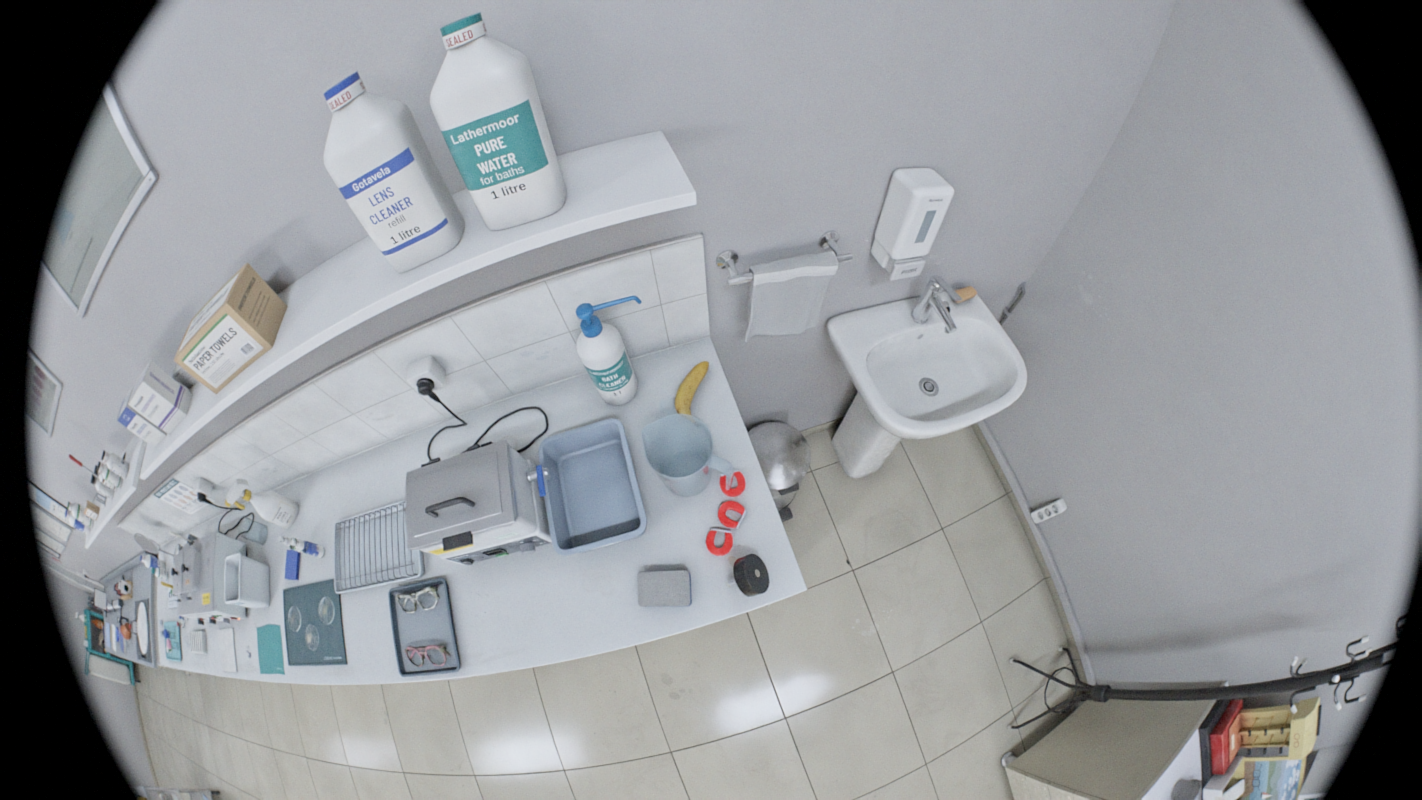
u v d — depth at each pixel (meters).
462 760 1.110
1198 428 0.681
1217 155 0.375
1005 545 1.553
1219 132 0.335
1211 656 0.558
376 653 0.604
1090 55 0.439
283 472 0.735
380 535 0.705
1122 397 0.962
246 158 0.217
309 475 0.793
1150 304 0.773
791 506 1.671
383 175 0.276
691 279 0.794
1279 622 0.315
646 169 0.453
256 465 0.653
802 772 1.168
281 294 0.405
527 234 0.400
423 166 0.309
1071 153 0.712
